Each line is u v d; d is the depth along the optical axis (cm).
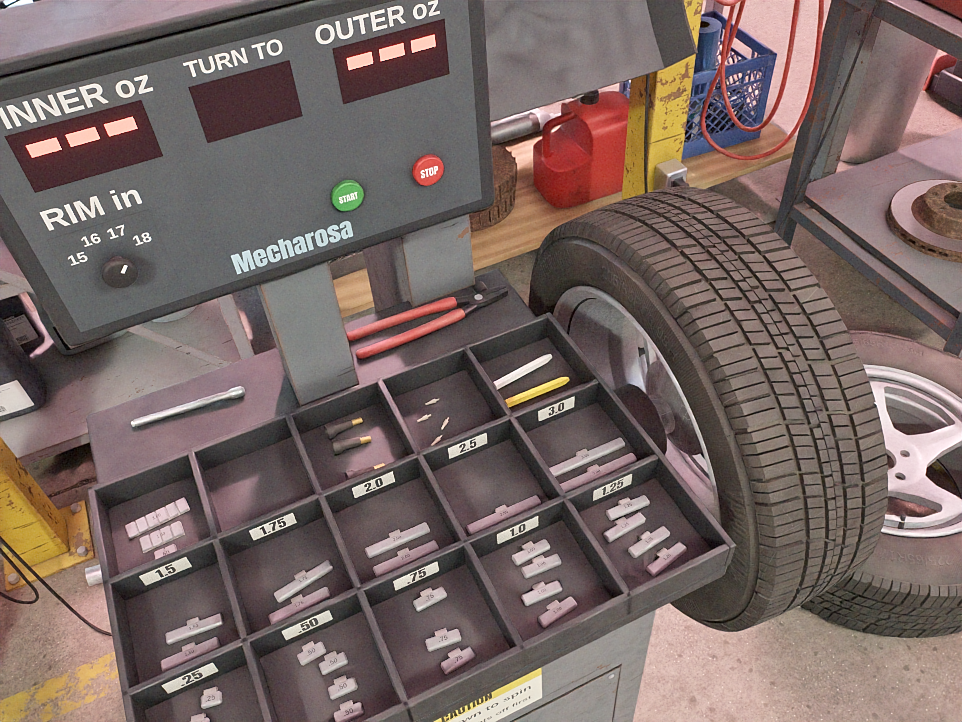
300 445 97.6
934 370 191.2
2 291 170.7
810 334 93.2
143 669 84.1
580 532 88.4
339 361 104.0
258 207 81.2
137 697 79.1
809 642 171.7
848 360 93.9
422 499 96.2
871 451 94.7
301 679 82.4
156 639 86.2
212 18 67.4
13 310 216.8
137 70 68.0
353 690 81.1
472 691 80.0
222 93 72.2
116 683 174.5
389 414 103.7
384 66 77.2
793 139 258.9
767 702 163.9
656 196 111.5
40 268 75.5
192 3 68.0
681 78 183.4
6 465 175.1
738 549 97.9
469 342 113.2
